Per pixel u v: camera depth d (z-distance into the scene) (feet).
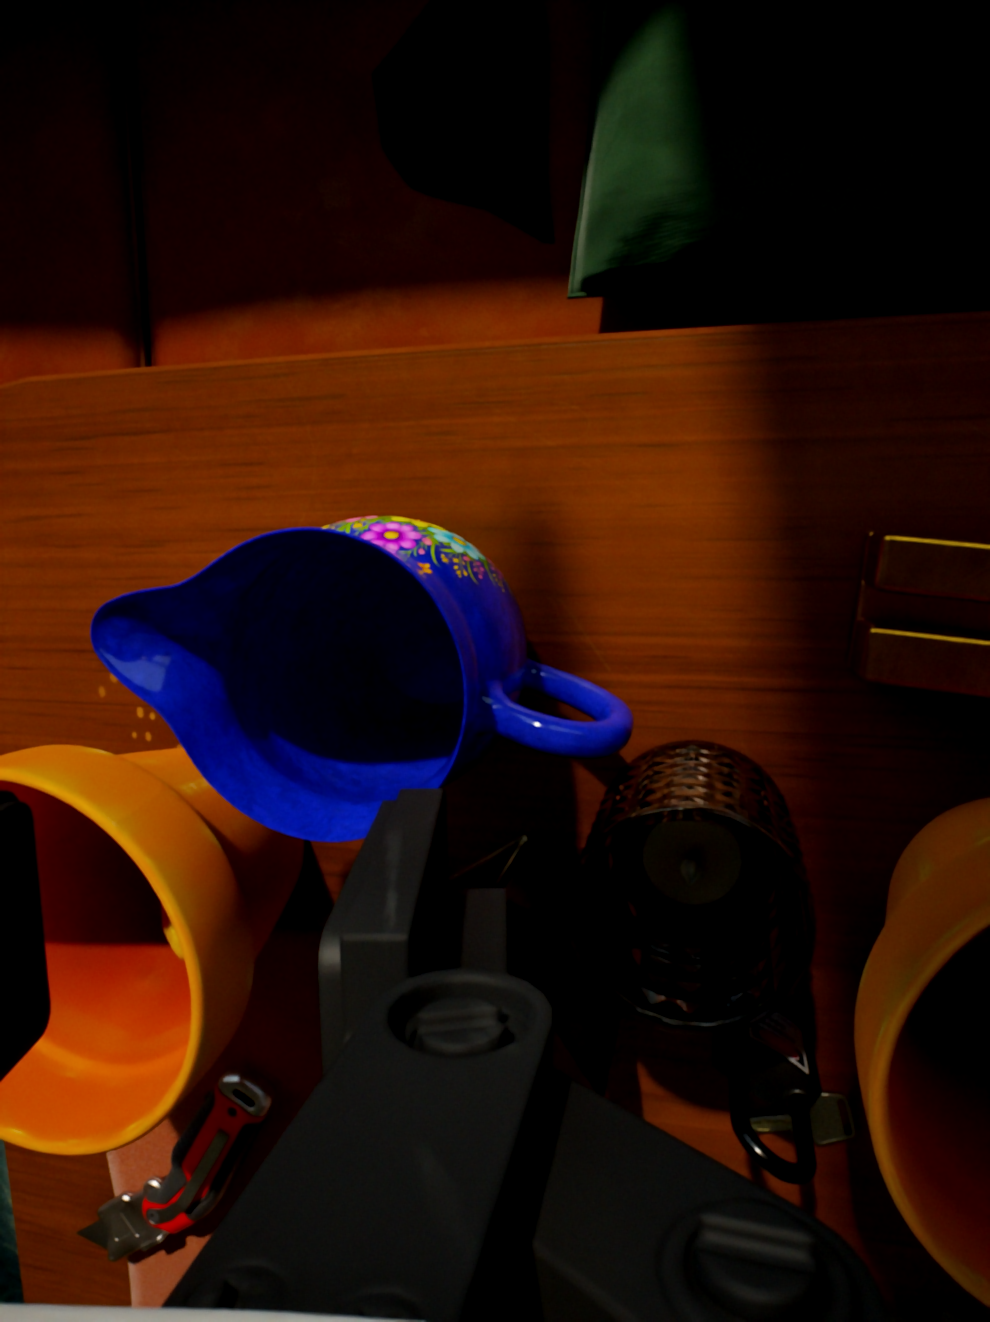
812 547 1.060
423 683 1.204
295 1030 1.358
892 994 0.713
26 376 2.413
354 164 2.088
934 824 1.036
